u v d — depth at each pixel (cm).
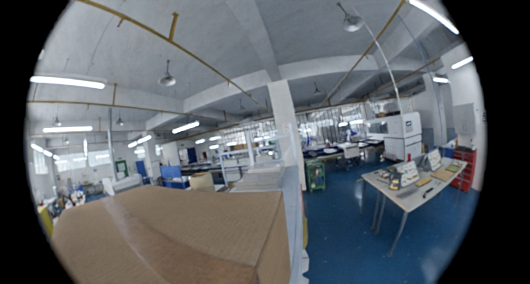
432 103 187.0
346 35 206.2
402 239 66.9
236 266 7.6
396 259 46.7
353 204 222.5
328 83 568.3
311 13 156.4
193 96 473.7
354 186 298.5
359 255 94.4
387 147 351.9
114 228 9.4
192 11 124.5
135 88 270.2
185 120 839.2
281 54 308.9
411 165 98.2
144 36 128.2
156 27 124.2
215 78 386.6
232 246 10.5
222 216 17.3
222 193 27.1
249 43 247.9
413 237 52.5
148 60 194.7
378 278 41.3
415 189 72.4
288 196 78.7
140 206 19.7
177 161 1130.7
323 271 96.5
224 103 674.7
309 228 201.0
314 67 339.8
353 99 939.3
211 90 446.8
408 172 97.3
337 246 131.8
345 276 73.1
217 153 1346.1
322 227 191.3
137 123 545.6
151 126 578.9
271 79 349.9
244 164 407.2
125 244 7.3
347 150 416.8
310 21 179.6
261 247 10.1
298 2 132.4
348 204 230.9
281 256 15.5
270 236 12.3
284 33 222.1
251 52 285.3
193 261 7.9
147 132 598.4
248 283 5.7
